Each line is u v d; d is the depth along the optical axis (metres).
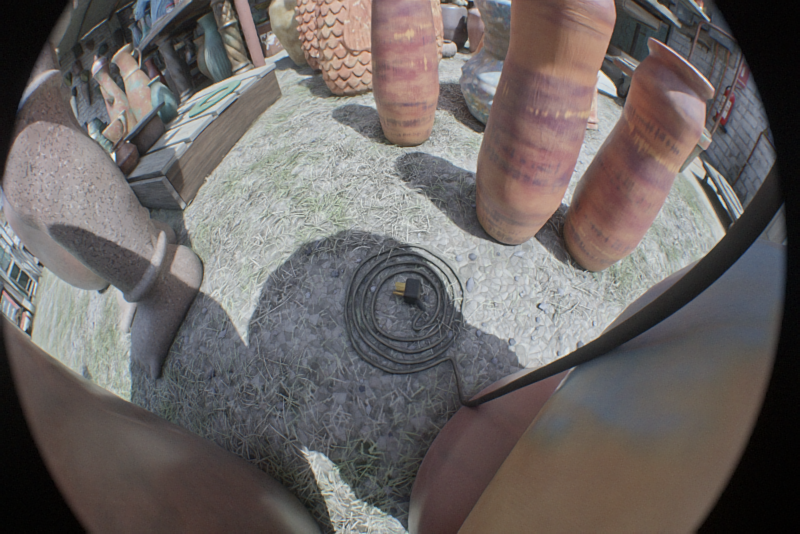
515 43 0.196
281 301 0.401
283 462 0.261
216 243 0.479
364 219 0.473
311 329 0.371
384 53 0.399
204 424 0.279
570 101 0.190
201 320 0.387
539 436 0.054
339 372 0.334
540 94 0.204
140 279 0.270
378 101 0.502
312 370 0.337
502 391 0.133
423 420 0.290
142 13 0.566
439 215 0.456
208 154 0.621
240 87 0.680
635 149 0.192
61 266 0.222
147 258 0.282
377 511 0.223
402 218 0.472
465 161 0.551
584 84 0.172
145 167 0.504
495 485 0.055
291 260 0.444
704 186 0.498
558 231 0.424
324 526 0.208
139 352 0.288
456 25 0.995
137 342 0.288
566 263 0.389
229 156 0.690
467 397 0.300
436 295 0.386
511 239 0.393
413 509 0.152
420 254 0.419
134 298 0.266
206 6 1.137
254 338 0.367
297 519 0.149
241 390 0.319
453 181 0.516
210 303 0.407
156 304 0.319
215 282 0.432
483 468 0.127
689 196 0.450
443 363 0.330
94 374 0.285
